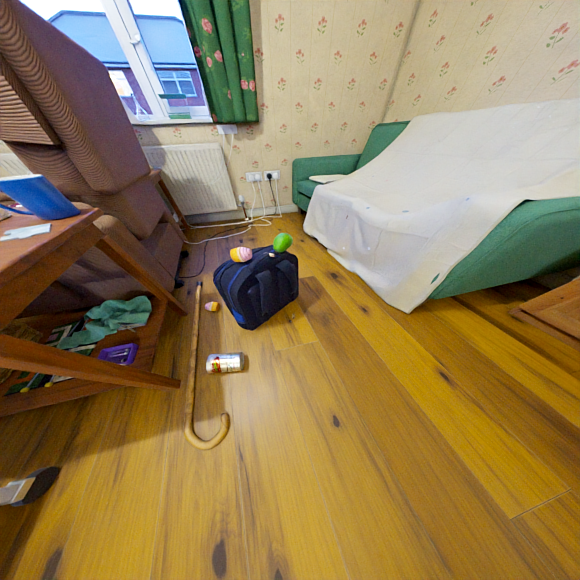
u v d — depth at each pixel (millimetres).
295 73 1206
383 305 888
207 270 1184
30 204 369
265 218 1907
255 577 350
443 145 907
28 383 501
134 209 675
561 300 655
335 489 433
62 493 444
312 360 684
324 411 556
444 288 655
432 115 983
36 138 420
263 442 505
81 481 459
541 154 633
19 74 366
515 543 368
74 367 323
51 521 412
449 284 634
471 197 507
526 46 804
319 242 1426
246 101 1188
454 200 561
